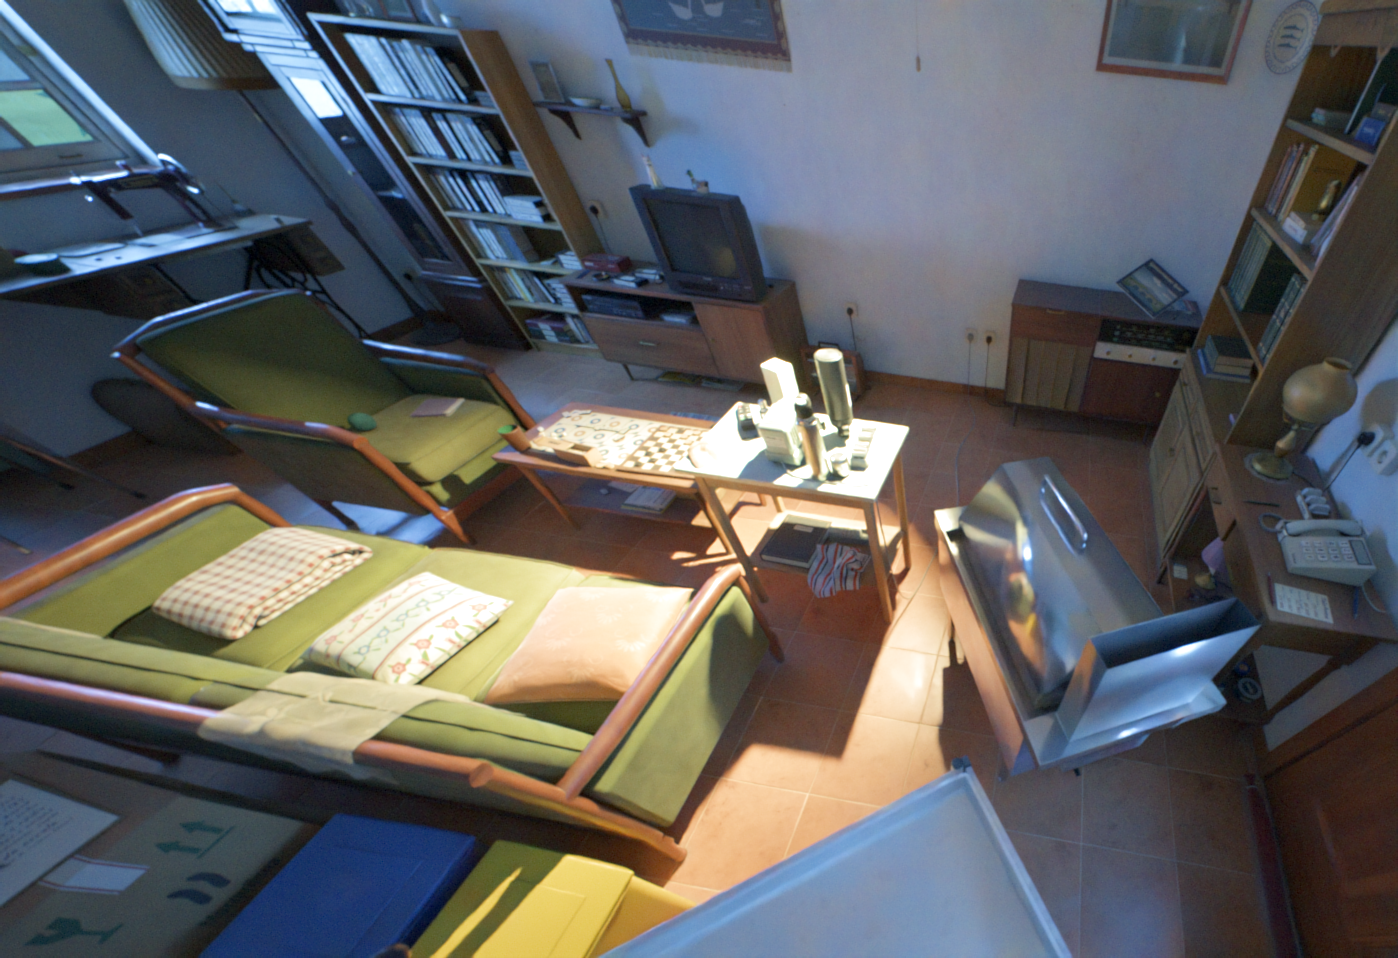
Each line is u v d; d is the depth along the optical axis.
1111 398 2.891
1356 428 1.562
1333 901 1.344
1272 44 2.007
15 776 0.927
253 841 1.040
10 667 0.887
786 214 2.763
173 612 1.375
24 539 2.095
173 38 2.269
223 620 1.362
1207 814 1.678
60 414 2.299
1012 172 2.466
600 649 1.302
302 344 1.954
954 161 2.467
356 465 1.869
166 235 2.382
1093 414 2.991
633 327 2.924
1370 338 1.502
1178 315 2.604
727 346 2.927
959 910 0.862
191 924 0.978
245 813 1.020
